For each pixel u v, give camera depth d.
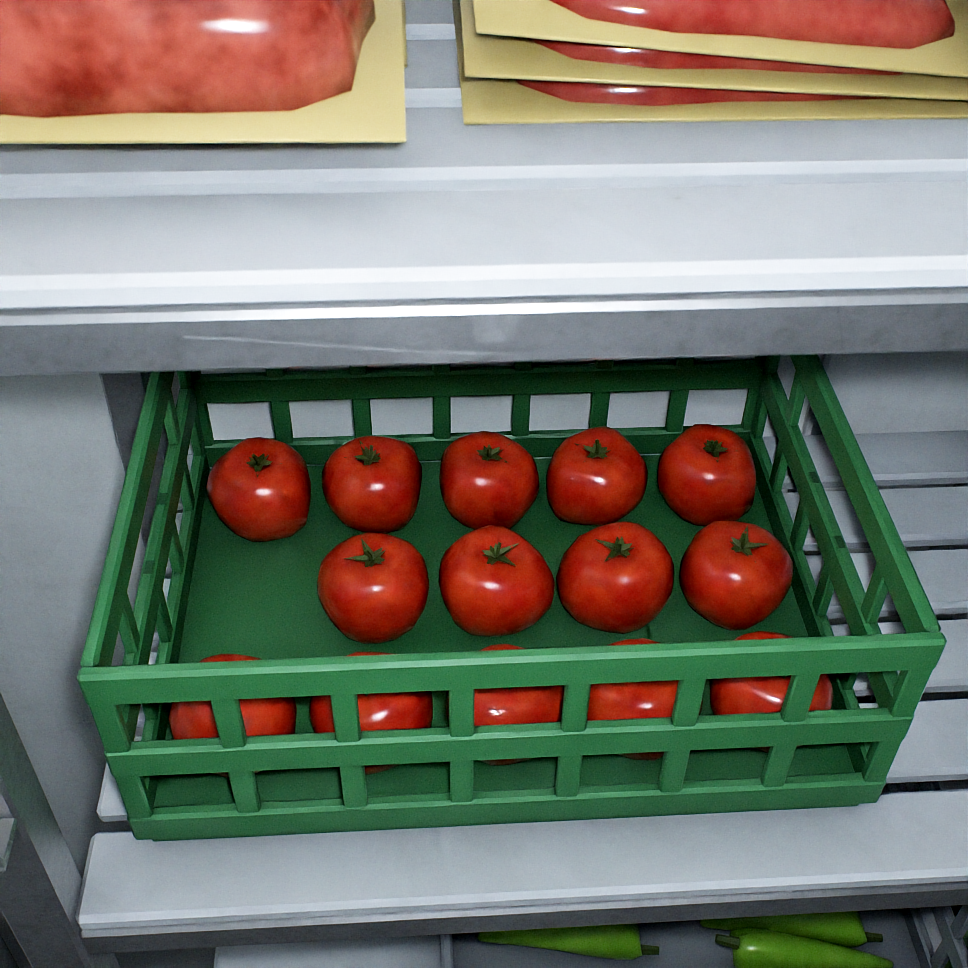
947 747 0.683
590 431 0.785
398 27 0.391
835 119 0.429
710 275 0.357
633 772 0.653
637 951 0.951
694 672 0.550
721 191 0.389
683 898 0.624
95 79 0.349
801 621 0.736
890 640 0.547
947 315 0.371
